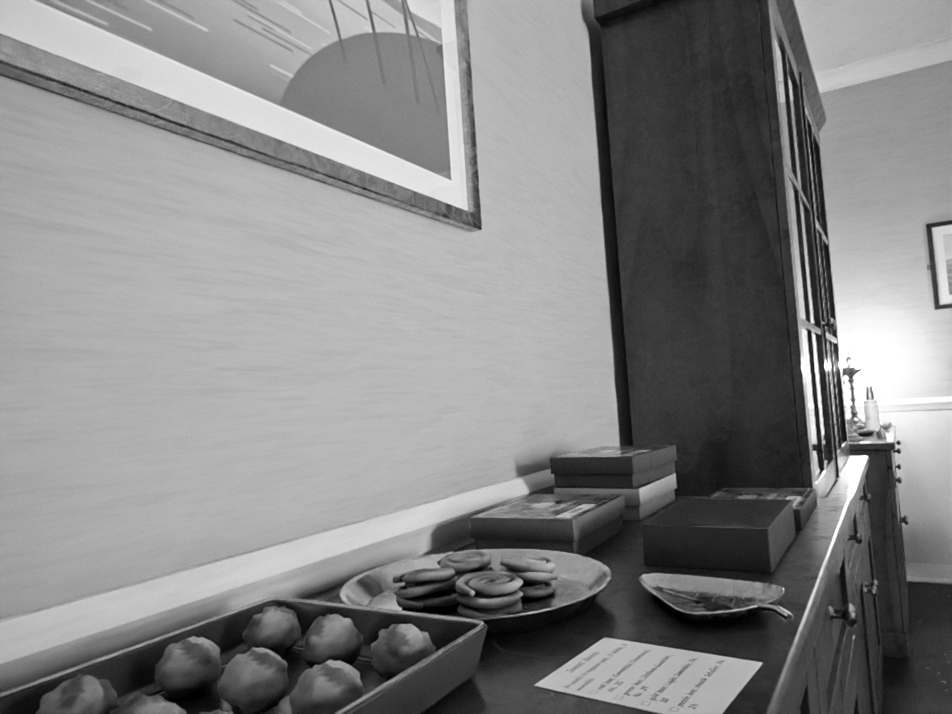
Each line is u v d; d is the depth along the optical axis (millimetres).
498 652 543
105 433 577
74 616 527
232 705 439
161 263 635
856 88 3767
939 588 3435
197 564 640
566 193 1473
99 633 536
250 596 672
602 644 543
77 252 570
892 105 3681
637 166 1595
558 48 1504
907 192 3641
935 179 3580
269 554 694
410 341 952
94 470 566
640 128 1593
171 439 628
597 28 1737
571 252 1469
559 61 1503
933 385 3571
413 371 952
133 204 616
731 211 1490
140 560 594
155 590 585
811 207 1941
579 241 1513
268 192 754
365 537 808
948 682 2394
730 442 1483
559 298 1395
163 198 643
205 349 668
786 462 1428
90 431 566
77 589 547
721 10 1507
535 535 848
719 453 1494
